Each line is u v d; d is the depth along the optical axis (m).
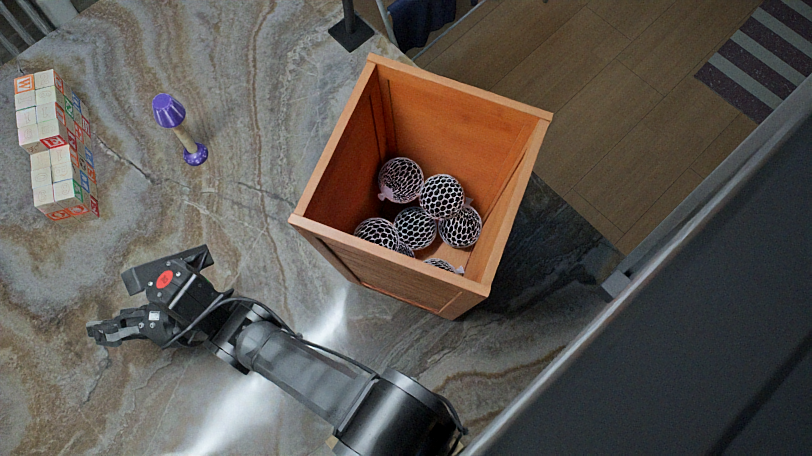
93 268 1.031
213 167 1.092
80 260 1.036
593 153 1.900
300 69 1.158
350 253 0.795
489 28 2.052
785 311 0.063
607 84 1.980
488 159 0.897
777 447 0.067
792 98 0.538
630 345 0.062
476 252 0.937
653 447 0.059
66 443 0.939
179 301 0.725
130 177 1.086
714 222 0.067
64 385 0.968
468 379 0.971
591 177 1.873
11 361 0.980
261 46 1.175
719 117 1.940
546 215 1.061
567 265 1.031
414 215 0.987
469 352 0.984
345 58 1.166
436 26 1.894
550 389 0.062
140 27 1.191
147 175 1.087
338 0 1.210
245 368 0.735
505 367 0.976
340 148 0.779
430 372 0.974
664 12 2.073
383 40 1.179
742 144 0.618
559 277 1.025
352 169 0.851
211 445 0.939
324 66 1.160
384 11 1.663
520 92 1.971
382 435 0.517
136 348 0.987
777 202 0.067
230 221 1.058
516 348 0.986
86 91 1.144
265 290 1.018
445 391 0.965
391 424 0.520
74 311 1.007
